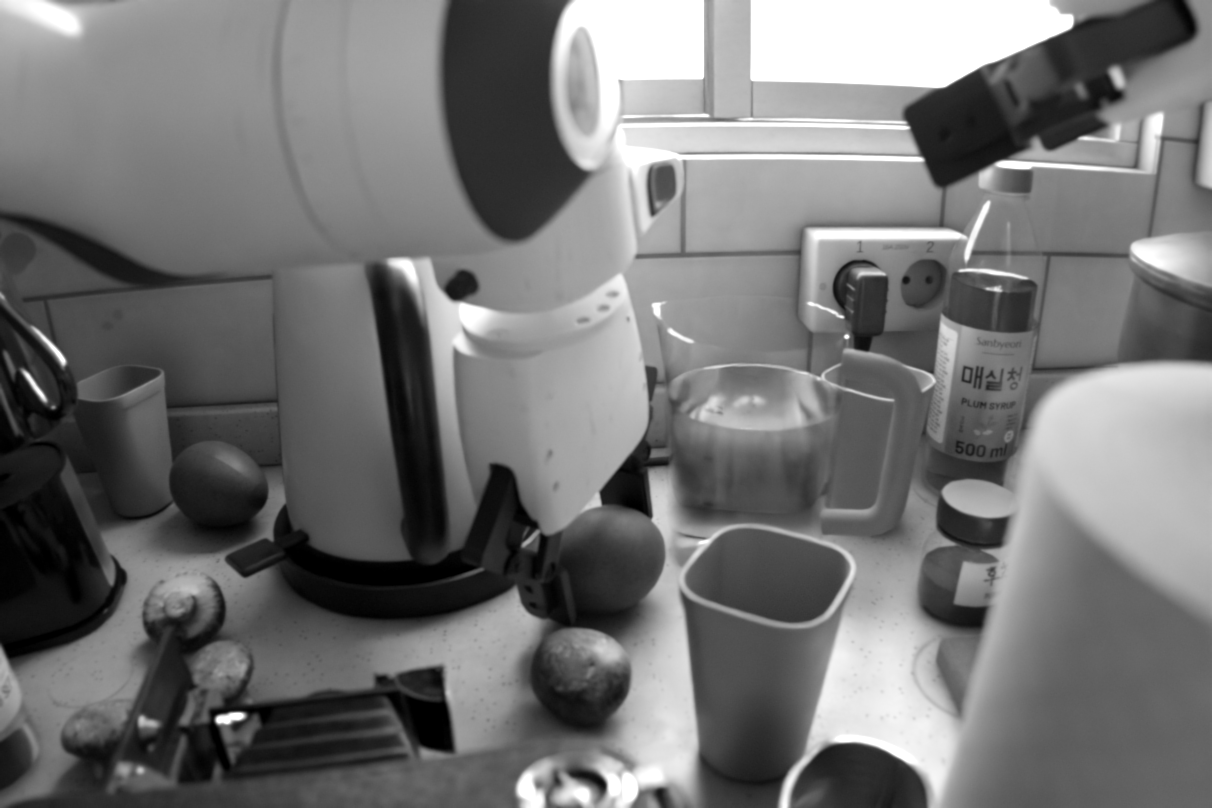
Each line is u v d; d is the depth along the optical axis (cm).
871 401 49.5
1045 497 13.0
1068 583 12.1
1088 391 16.2
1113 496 12.3
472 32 19.0
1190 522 11.4
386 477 45.2
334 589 46.8
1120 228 61.7
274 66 19.7
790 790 28.2
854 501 53.3
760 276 62.1
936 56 61.9
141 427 55.2
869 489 52.3
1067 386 16.5
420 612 47.1
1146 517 11.6
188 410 63.2
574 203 31.1
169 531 56.1
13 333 40.1
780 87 61.8
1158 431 14.4
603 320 35.4
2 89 16.9
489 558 37.5
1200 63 18.7
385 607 46.7
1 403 39.6
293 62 19.5
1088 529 11.6
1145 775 10.6
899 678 41.3
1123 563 10.8
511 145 20.5
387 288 36.7
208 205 21.9
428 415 38.0
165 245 23.4
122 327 60.7
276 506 59.3
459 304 44.7
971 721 16.1
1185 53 18.9
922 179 59.6
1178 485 12.5
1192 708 9.8
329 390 43.9
